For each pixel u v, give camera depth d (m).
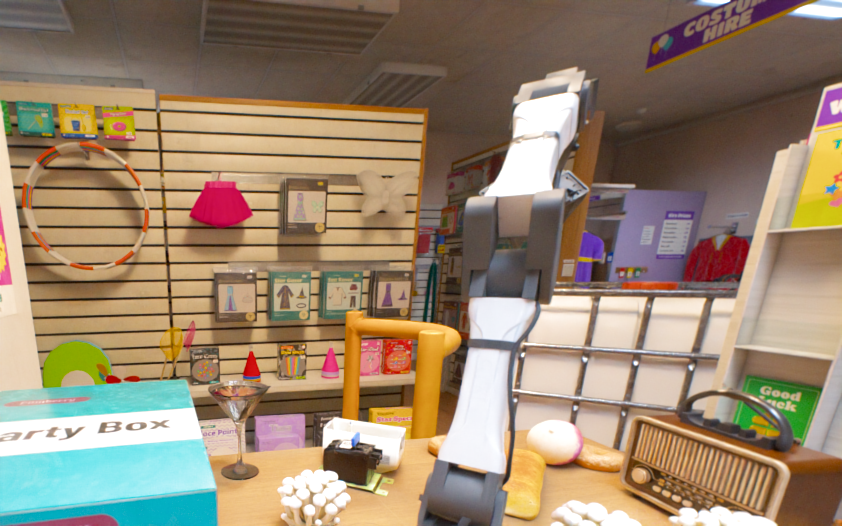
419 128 2.622
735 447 0.573
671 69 3.817
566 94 0.512
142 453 0.444
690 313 1.619
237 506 0.707
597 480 0.779
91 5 2.815
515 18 3.012
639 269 5.063
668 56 2.710
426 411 1.443
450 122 5.147
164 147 2.409
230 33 3.026
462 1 2.814
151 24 3.039
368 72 3.816
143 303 2.608
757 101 4.523
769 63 3.720
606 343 1.733
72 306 2.543
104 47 3.342
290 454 0.904
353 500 0.721
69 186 2.378
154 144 2.397
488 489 0.466
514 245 0.761
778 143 4.388
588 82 0.522
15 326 0.904
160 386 0.703
